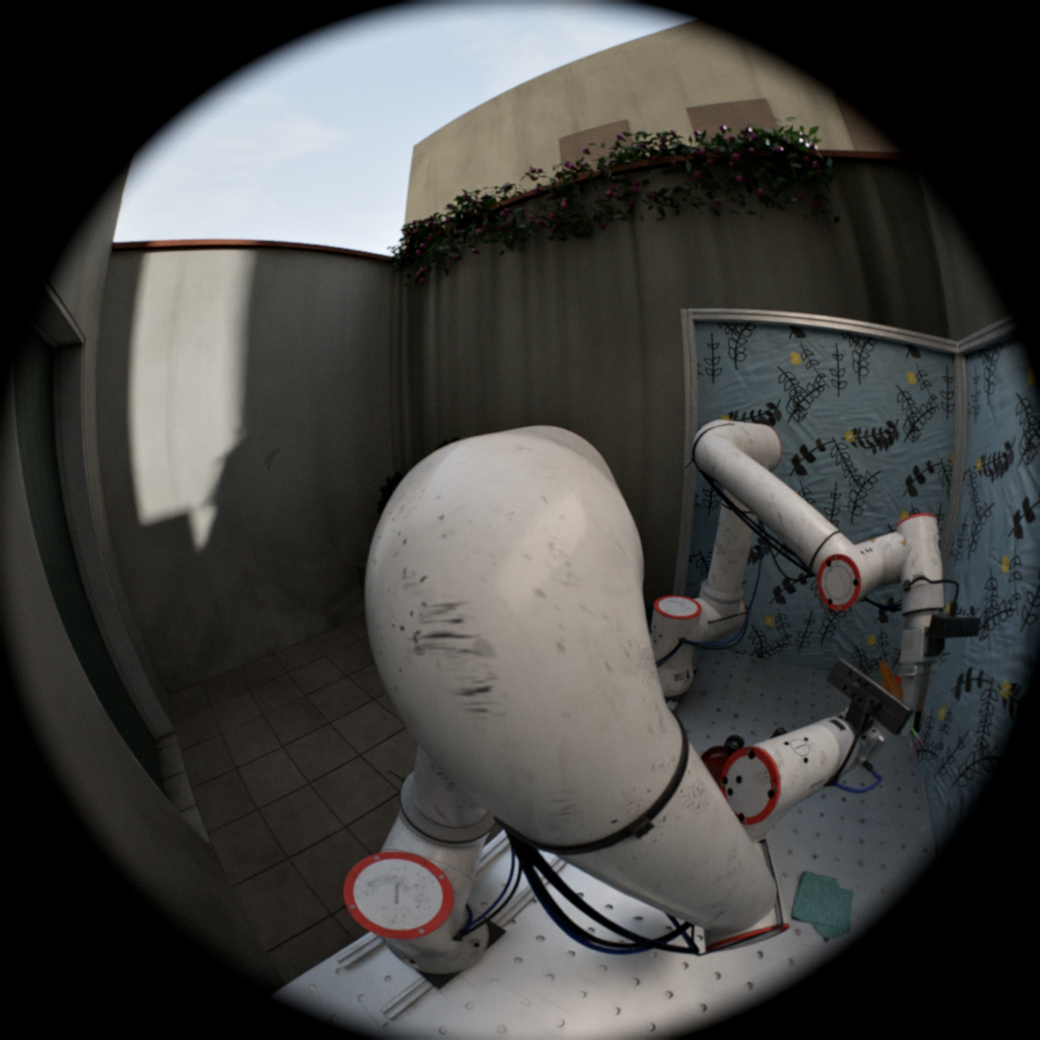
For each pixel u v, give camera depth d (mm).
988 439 320
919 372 485
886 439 603
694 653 1022
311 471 2258
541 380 1868
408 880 249
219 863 623
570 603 97
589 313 1615
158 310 1124
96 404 948
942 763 283
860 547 395
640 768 93
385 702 1812
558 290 1671
